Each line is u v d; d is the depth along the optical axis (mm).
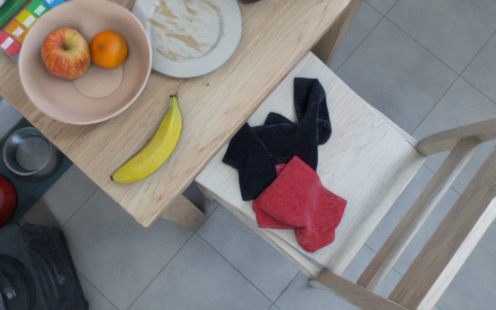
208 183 1075
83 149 781
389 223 1513
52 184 1515
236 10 818
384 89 1602
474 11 1666
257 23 832
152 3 820
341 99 1121
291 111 1113
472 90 1608
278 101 1117
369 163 1091
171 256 1480
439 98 1600
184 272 1471
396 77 1612
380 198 1076
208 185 1074
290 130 1073
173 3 831
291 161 1045
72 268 1440
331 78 1131
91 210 1504
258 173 1062
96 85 797
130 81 789
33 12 800
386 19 1654
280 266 1480
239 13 817
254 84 809
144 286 1461
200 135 790
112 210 1505
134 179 749
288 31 830
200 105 800
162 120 765
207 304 1453
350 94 1124
